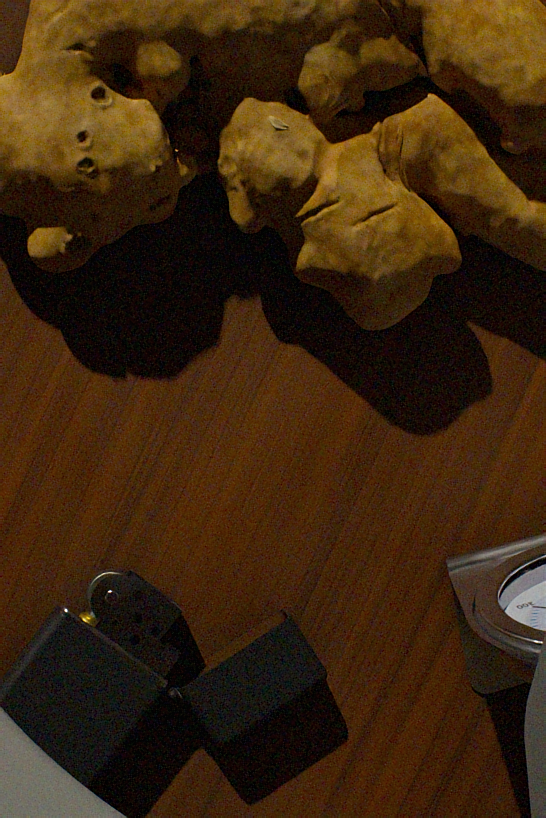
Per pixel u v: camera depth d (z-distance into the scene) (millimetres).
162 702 268
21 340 260
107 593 255
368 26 242
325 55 240
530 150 259
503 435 281
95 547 264
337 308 273
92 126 236
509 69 243
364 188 249
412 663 278
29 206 245
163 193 248
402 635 278
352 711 276
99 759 255
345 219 248
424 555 278
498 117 250
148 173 243
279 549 272
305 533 273
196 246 267
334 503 274
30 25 238
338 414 274
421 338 277
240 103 244
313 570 273
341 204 248
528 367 282
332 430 273
